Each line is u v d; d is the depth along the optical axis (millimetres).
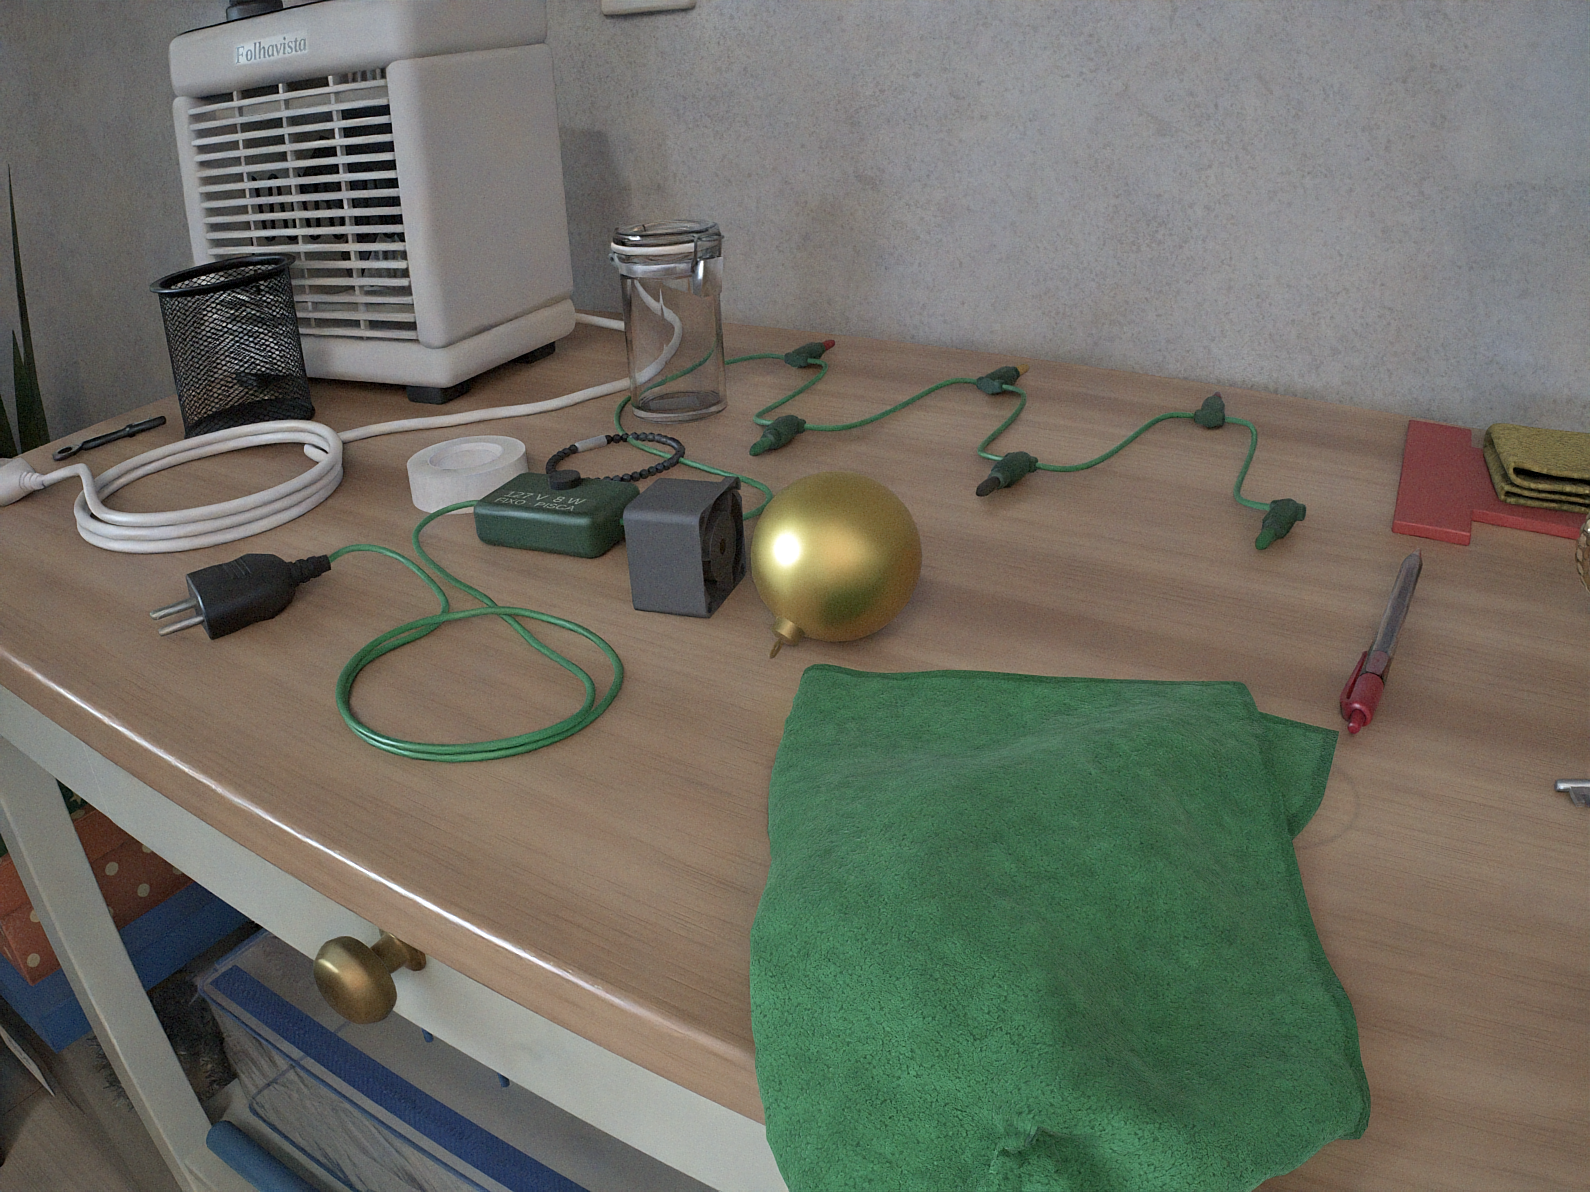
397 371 697
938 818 282
